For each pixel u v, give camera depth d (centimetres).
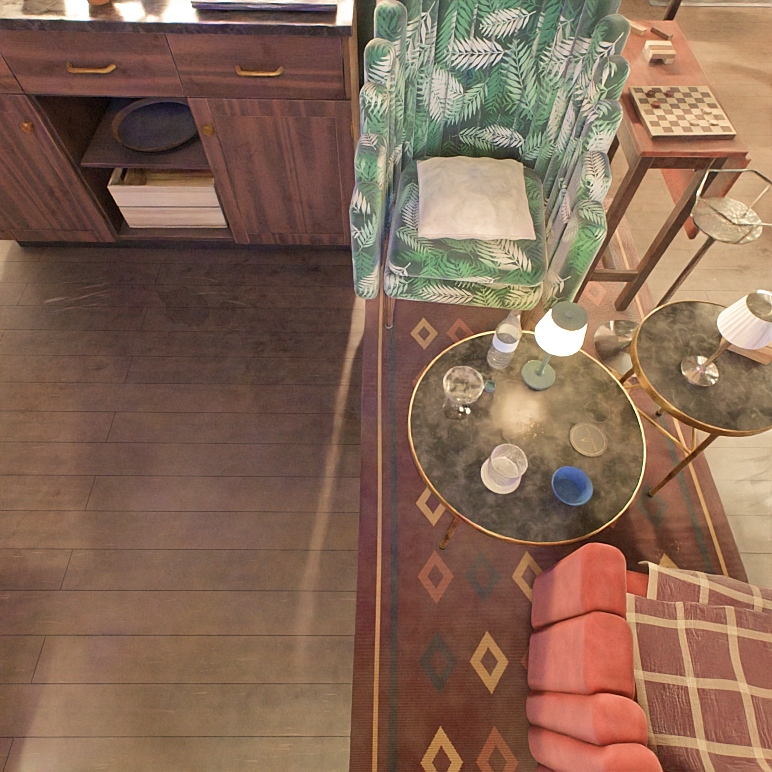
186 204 196.6
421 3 136.4
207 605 145.4
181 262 212.0
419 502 161.0
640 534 156.9
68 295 202.2
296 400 179.6
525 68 154.2
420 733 130.3
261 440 171.6
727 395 122.3
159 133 184.4
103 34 138.3
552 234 169.5
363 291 171.5
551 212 174.3
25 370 184.3
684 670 99.2
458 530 156.7
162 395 179.9
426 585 148.5
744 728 94.6
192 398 179.4
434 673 137.1
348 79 150.3
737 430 117.6
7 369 184.5
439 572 150.4
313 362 187.7
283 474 165.6
